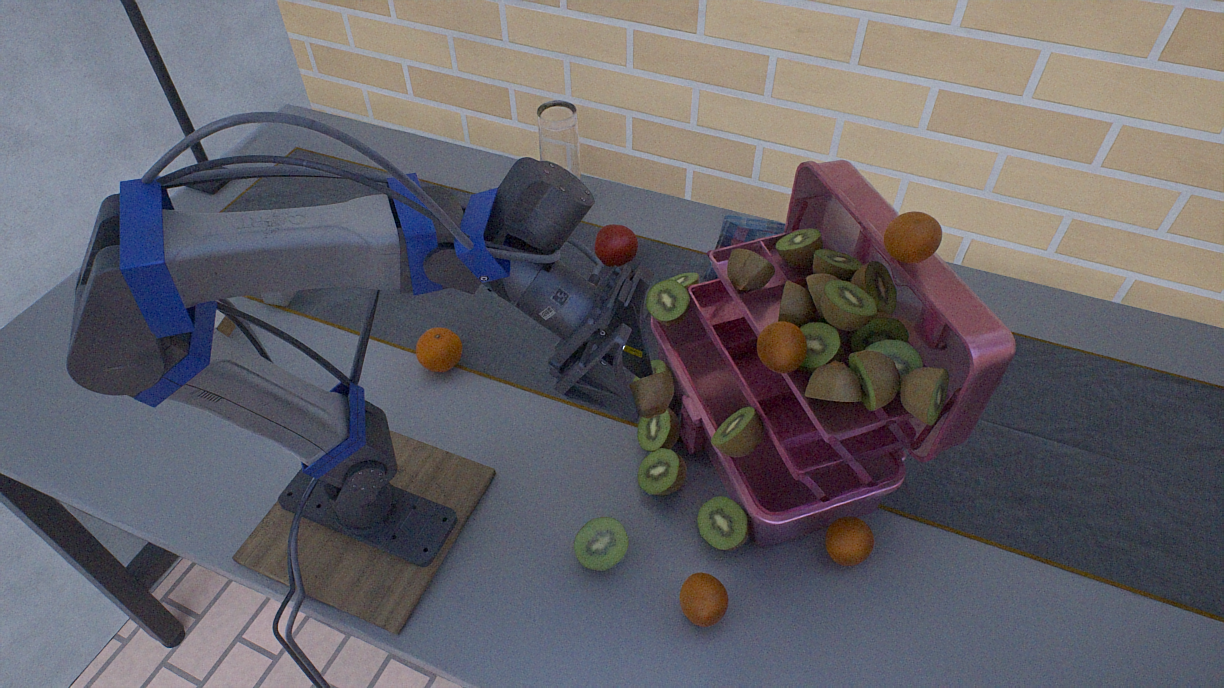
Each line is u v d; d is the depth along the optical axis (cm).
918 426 85.0
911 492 90.3
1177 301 113.3
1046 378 101.0
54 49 114.1
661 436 92.1
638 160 137.4
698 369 102.9
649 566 85.1
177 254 55.9
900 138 114.2
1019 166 109.6
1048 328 106.9
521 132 144.4
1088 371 101.6
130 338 57.2
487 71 138.1
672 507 89.9
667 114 128.3
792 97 117.0
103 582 135.0
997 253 120.2
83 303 55.0
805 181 92.4
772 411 85.9
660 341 96.8
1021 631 79.4
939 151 113.0
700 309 93.6
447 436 97.2
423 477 92.1
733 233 120.1
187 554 87.9
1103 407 97.7
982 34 100.0
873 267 83.8
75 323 56.7
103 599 153.5
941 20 101.0
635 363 77.8
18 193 115.7
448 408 100.2
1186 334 105.5
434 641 80.2
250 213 60.1
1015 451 93.7
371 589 83.0
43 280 123.1
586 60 127.8
